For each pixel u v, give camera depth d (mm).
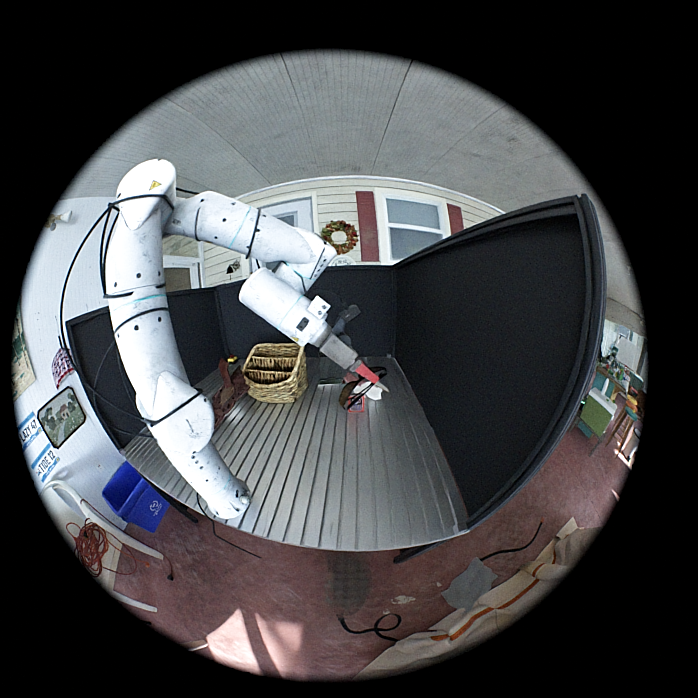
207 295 1237
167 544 485
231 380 887
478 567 336
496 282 265
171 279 1969
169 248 1747
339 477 506
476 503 276
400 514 359
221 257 1869
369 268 1148
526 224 114
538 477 662
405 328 1064
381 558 641
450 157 613
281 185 1428
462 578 315
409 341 999
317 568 611
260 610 276
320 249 347
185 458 267
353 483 480
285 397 896
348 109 306
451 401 521
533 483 650
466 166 642
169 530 606
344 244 1736
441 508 341
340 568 607
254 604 309
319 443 652
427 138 469
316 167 1148
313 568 610
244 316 1416
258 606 301
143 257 124
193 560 469
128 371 153
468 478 349
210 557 545
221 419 723
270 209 1621
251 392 946
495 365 306
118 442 439
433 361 678
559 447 741
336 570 595
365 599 385
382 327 1342
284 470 536
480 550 446
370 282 1216
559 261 82
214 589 323
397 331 1270
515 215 122
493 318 301
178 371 220
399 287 1111
